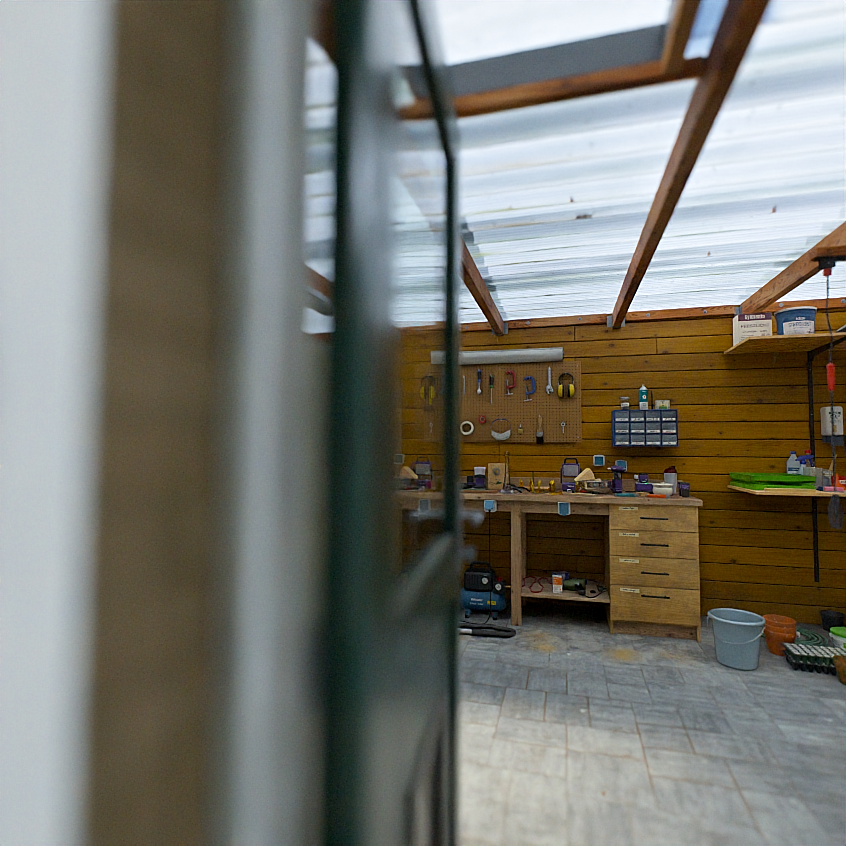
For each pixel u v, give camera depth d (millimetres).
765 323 3592
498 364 4359
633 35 1478
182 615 413
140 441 374
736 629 2956
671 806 1835
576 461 4013
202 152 441
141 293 376
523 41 1557
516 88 1550
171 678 401
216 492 454
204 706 437
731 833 1707
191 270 426
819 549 3742
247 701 441
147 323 381
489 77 1578
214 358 453
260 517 446
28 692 329
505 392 4333
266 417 450
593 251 2920
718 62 1310
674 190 1936
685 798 1877
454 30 1519
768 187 2227
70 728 320
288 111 489
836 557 3710
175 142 410
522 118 1772
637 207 2373
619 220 2542
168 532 399
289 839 479
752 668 2951
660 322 4081
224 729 445
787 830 1722
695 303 3938
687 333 4029
